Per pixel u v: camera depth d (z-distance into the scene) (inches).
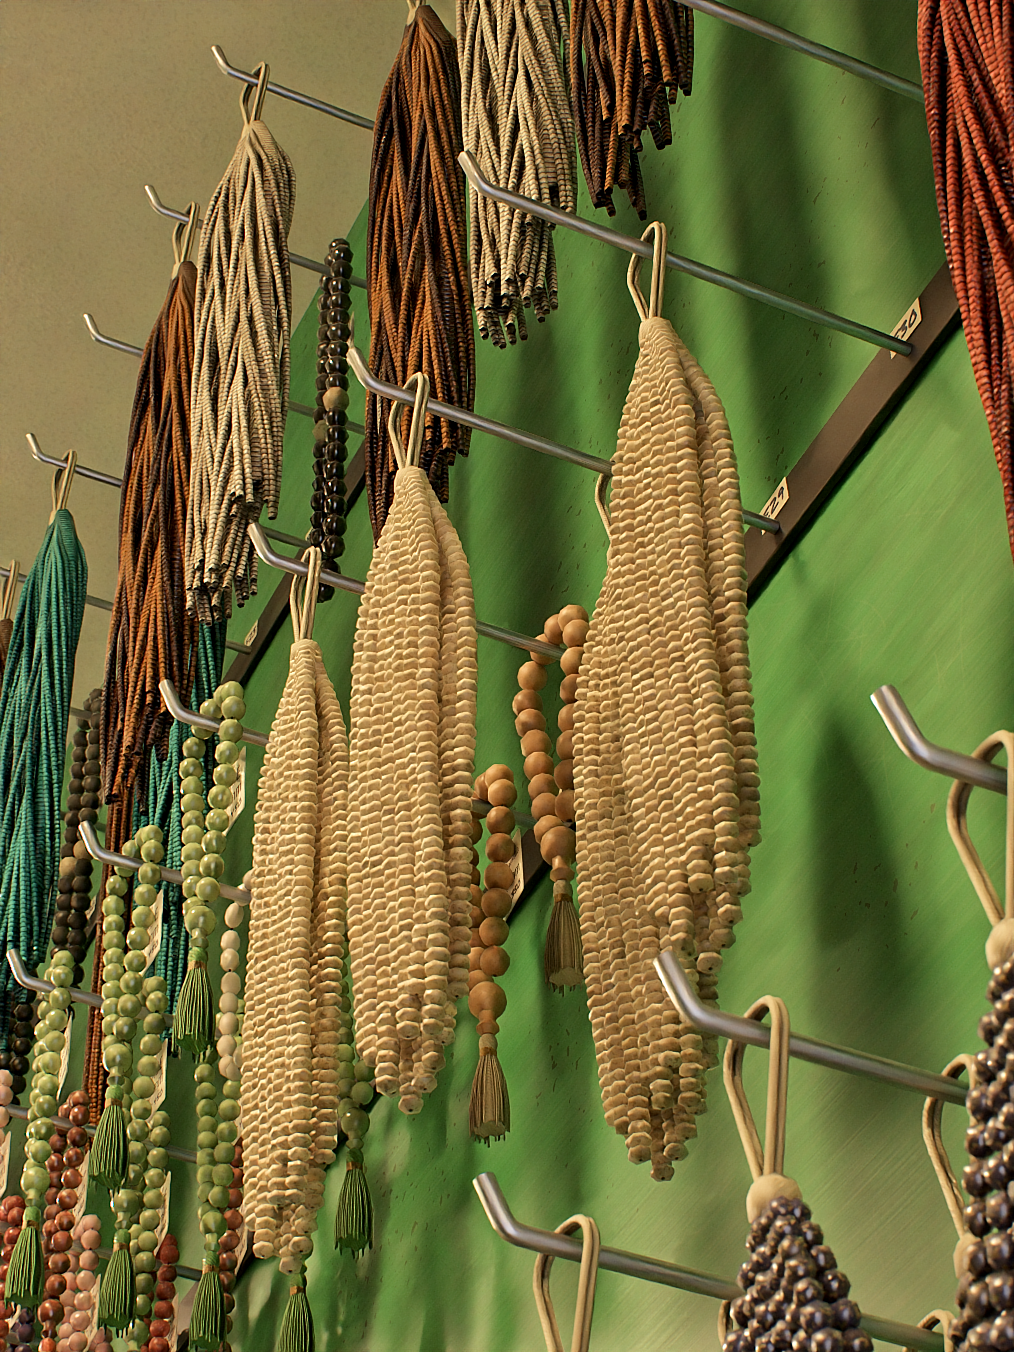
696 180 40.59
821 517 33.64
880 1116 28.44
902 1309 27.04
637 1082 27.98
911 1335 23.21
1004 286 22.84
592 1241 21.98
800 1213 19.14
